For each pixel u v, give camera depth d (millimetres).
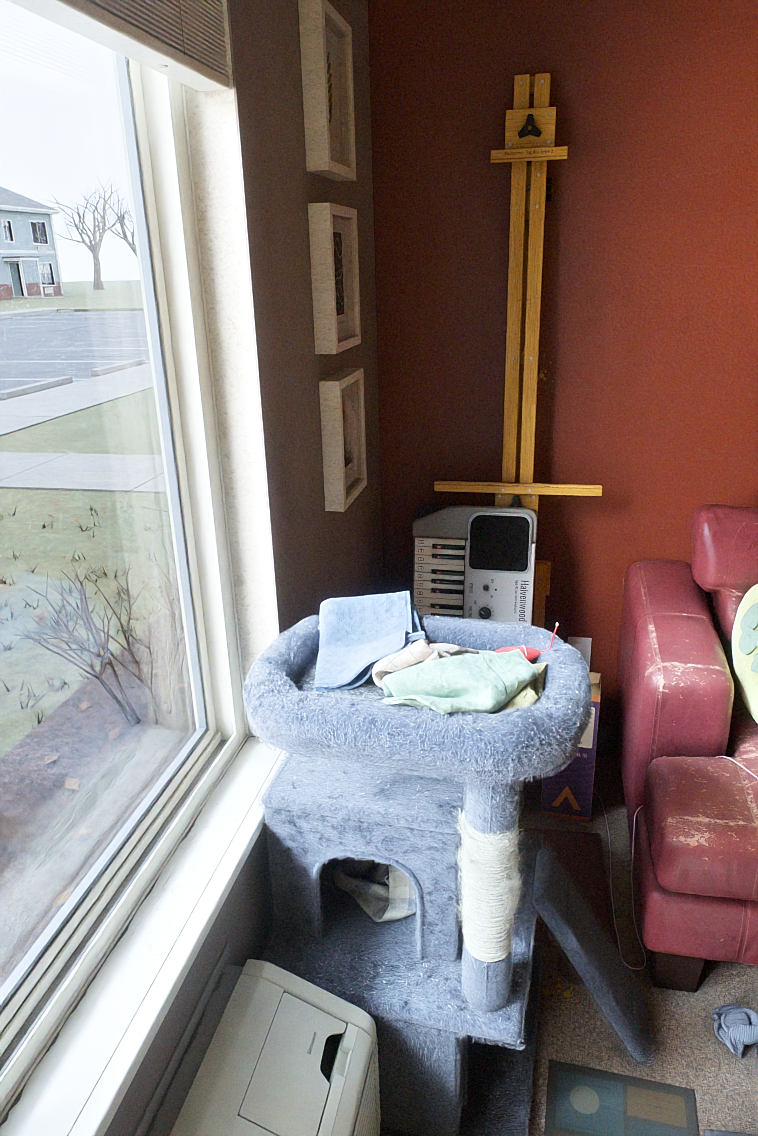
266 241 1340
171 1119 1065
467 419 2251
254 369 1332
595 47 1883
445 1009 1288
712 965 1754
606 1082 1508
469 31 1921
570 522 2297
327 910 1492
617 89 1904
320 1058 1189
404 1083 1359
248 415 1363
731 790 1618
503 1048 1549
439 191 2058
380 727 1115
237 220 1253
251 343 1318
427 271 2133
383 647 1280
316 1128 1102
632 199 1979
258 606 1491
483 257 2093
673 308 2047
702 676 1724
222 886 1213
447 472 2316
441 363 2211
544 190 1935
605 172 1970
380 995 1315
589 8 1858
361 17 1890
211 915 1165
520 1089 1472
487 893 1195
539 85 1870
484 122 1983
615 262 2036
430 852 1299
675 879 1542
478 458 2284
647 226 1993
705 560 1930
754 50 1825
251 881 1416
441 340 2189
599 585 2346
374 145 2050
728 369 2072
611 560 2313
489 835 1159
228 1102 1083
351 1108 1150
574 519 2292
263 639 1515
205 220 1262
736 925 1572
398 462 2335
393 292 2169
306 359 1590
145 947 1108
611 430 2184
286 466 1499
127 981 1055
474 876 1189
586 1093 1489
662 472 2197
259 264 1314
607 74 1897
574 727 1125
